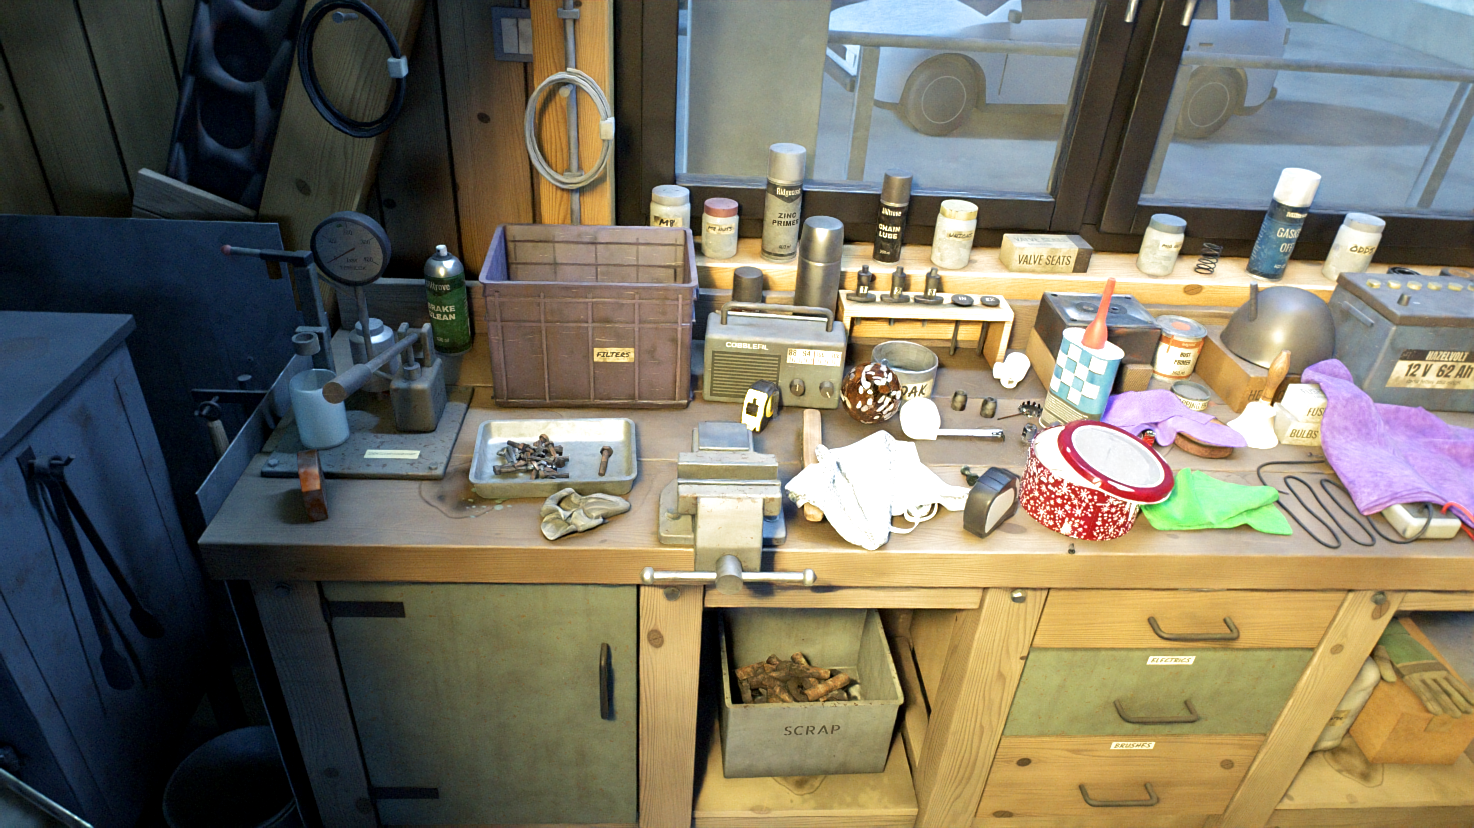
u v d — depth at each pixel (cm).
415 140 165.6
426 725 144.4
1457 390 163.8
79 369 133.0
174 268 157.8
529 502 128.8
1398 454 149.8
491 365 144.4
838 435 147.7
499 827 163.8
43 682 129.5
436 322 158.0
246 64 149.2
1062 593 136.1
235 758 169.6
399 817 156.6
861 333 169.8
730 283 169.1
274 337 165.8
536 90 140.5
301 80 148.0
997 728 151.5
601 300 139.1
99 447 141.5
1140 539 130.2
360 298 133.1
